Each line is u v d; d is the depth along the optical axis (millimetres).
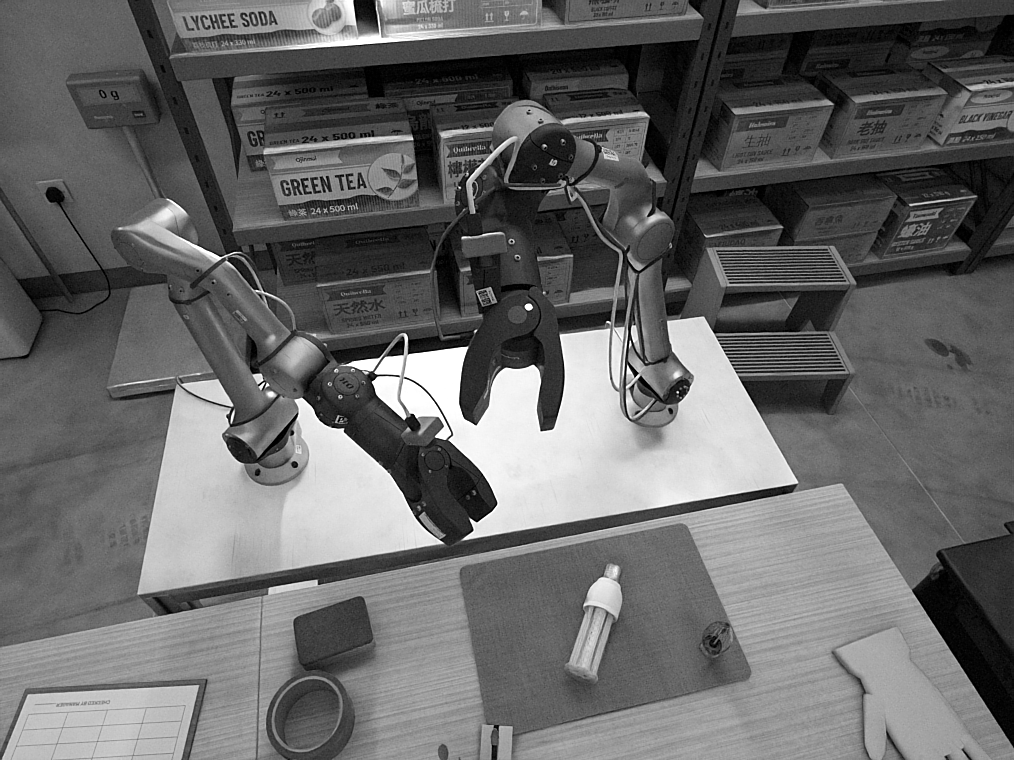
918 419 2213
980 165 2588
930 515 1969
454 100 2019
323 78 2010
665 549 951
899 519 1959
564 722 800
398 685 828
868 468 2079
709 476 1096
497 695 817
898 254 2560
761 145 2032
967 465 2091
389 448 824
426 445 725
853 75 2116
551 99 1941
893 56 2354
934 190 2440
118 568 1828
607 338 1310
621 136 1903
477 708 811
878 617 893
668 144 2195
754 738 792
